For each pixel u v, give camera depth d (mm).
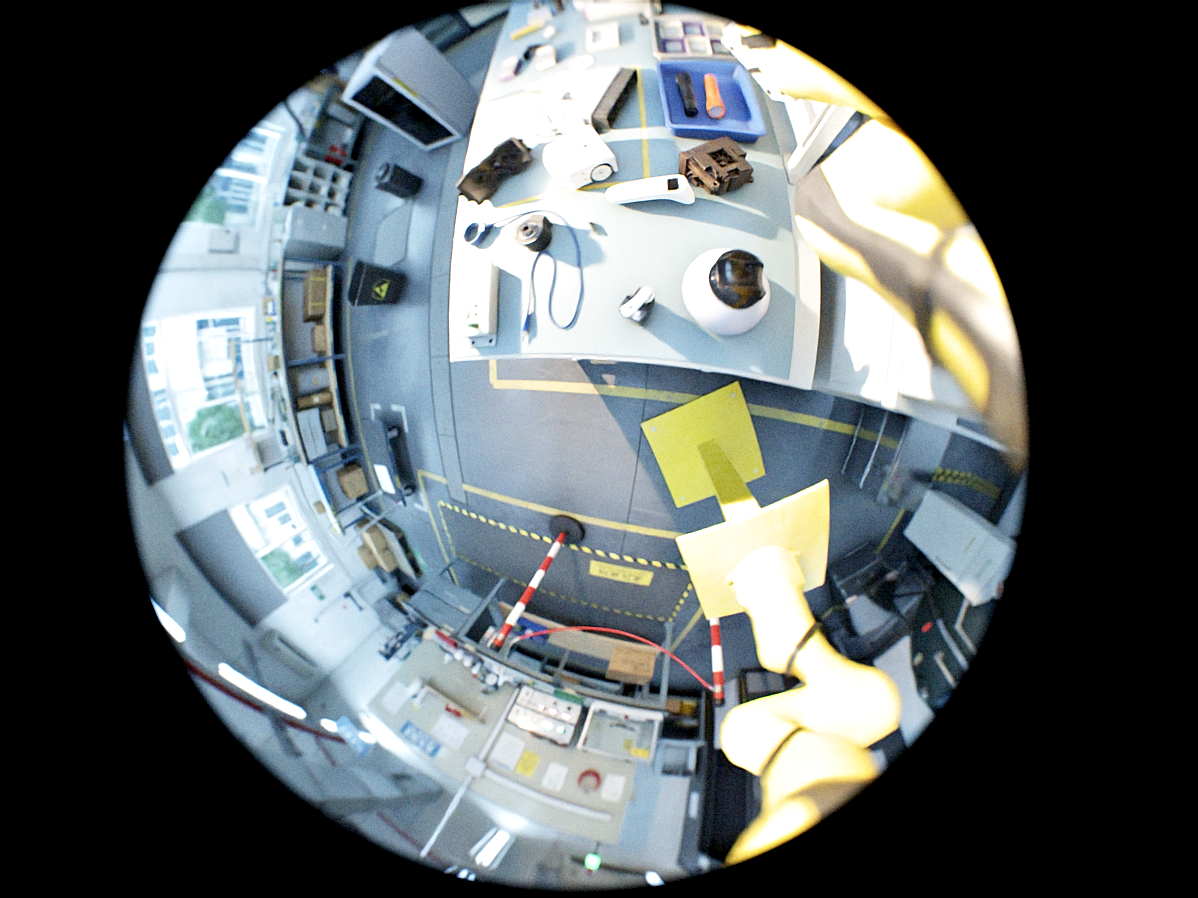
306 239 1013
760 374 311
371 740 965
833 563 980
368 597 2799
